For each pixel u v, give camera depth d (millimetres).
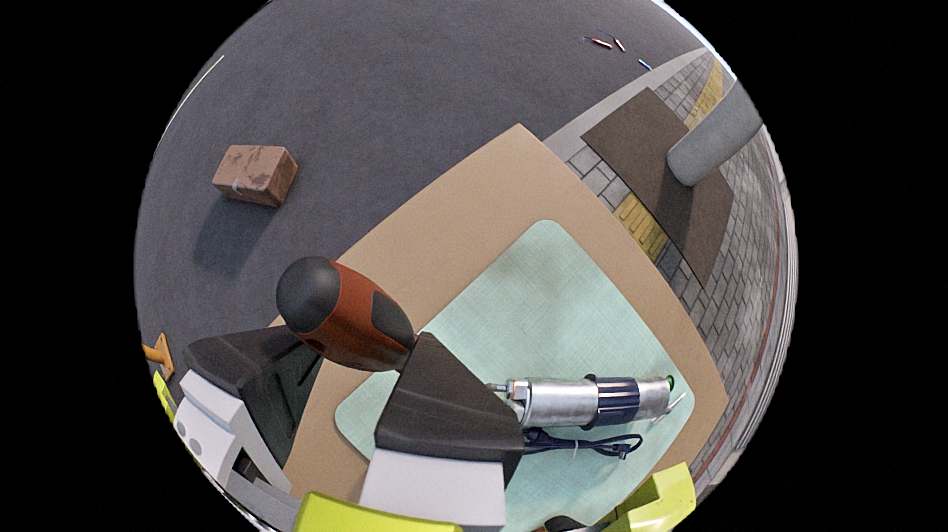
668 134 1395
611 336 316
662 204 1252
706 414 307
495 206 340
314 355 85
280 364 63
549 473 274
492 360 298
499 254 328
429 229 326
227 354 53
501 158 355
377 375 283
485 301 311
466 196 339
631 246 349
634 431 292
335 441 264
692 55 2131
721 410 311
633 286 337
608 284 330
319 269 61
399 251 317
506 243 331
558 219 345
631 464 281
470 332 303
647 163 1301
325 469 253
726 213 1335
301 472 247
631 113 1382
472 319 306
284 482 54
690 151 1120
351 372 285
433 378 68
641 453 285
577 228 345
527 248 328
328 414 271
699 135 1010
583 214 350
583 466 278
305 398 76
